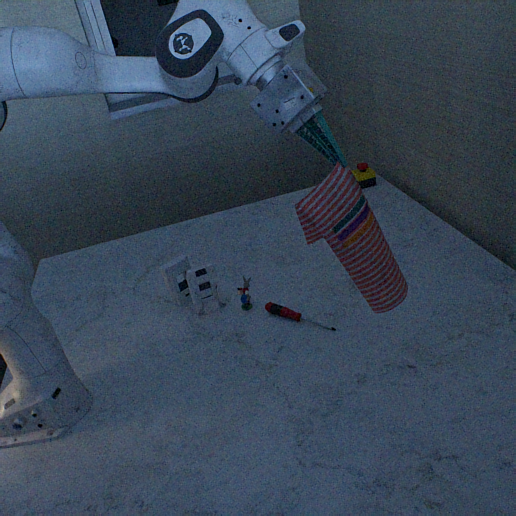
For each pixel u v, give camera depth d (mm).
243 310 1415
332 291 1412
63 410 1136
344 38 2079
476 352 1111
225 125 2638
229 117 2626
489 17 1240
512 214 1363
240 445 1016
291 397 1101
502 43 1222
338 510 860
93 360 1349
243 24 842
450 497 842
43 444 1122
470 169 1490
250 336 1310
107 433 1113
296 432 1018
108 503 959
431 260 1450
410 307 1287
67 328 1508
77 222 2672
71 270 1834
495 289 1284
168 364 1276
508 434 923
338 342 1225
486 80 1314
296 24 856
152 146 2599
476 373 1060
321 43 2334
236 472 964
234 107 2611
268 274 1553
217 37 832
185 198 2749
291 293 1442
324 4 2178
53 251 2706
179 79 854
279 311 1342
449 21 1393
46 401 1108
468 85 1391
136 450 1057
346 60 2120
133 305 1548
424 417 990
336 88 2311
